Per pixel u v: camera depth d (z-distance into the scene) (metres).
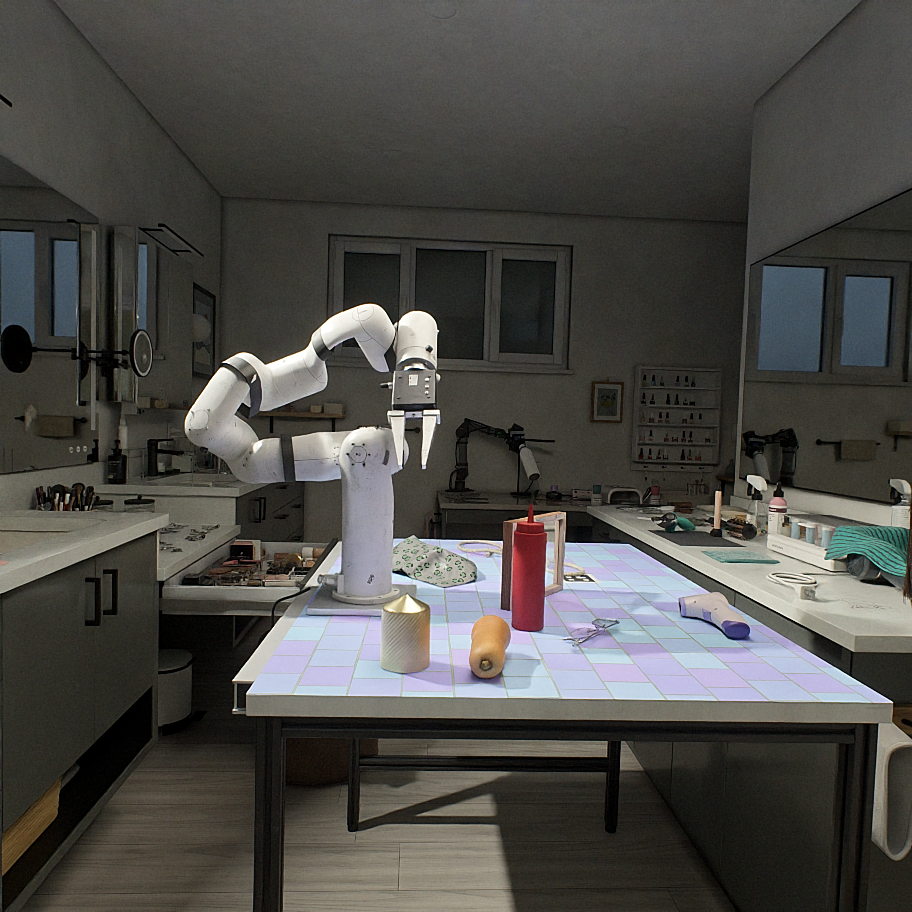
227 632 2.683
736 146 3.236
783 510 2.039
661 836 1.941
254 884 0.827
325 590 1.263
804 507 2.363
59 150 2.314
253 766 2.263
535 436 4.388
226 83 2.776
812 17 2.220
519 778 2.238
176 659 2.497
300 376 1.267
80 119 2.449
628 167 3.535
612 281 4.365
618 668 0.930
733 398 4.452
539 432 4.388
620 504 3.916
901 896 1.208
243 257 4.221
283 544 2.642
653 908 1.648
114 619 1.610
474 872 1.760
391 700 0.812
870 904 1.205
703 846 1.706
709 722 0.841
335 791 2.125
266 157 3.549
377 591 1.195
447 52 2.495
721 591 1.645
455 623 1.118
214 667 3.148
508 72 2.623
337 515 4.340
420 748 2.424
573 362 4.377
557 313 4.378
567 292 4.396
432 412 1.135
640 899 1.678
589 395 4.395
